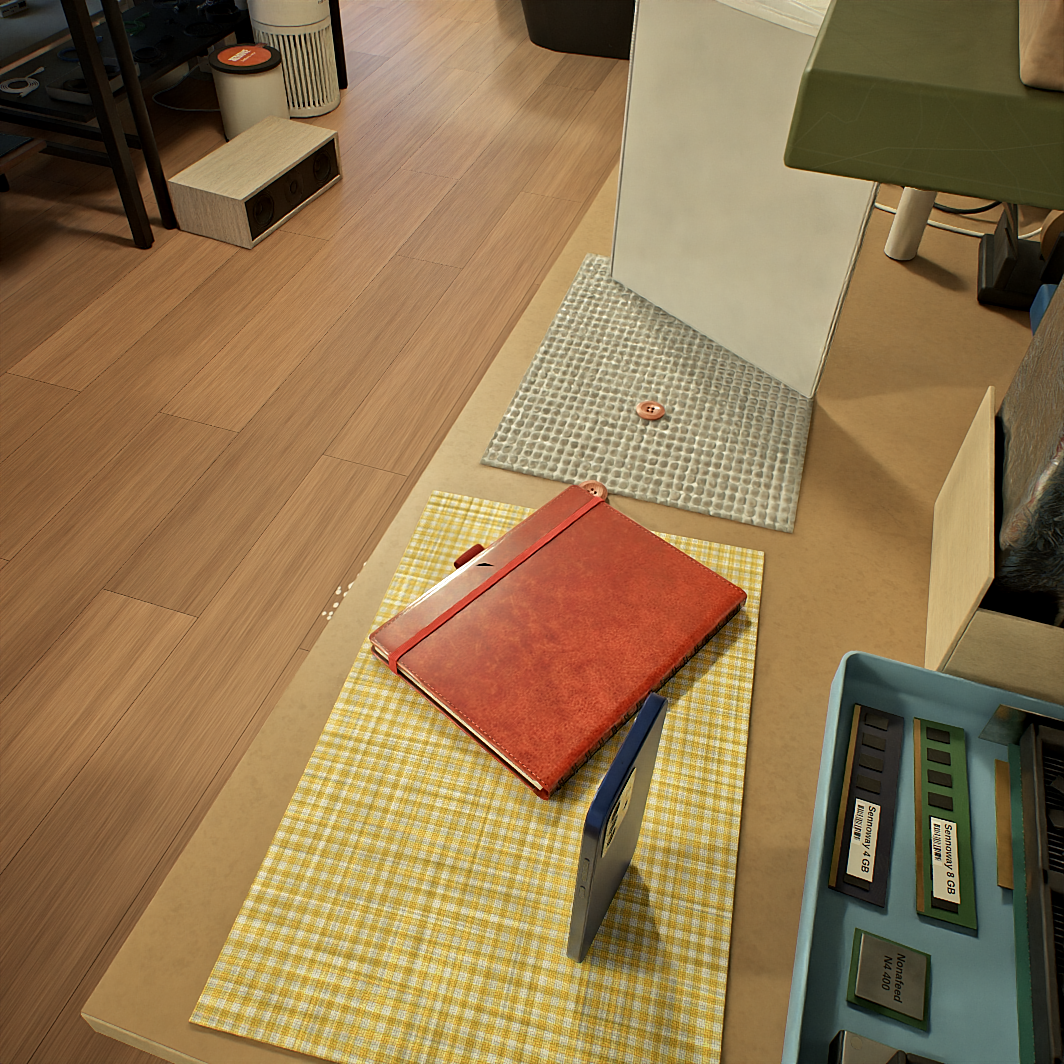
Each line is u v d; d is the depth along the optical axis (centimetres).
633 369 90.0
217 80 278.3
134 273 240.0
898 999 50.6
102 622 163.2
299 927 52.9
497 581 68.7
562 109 316.7
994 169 20.7
